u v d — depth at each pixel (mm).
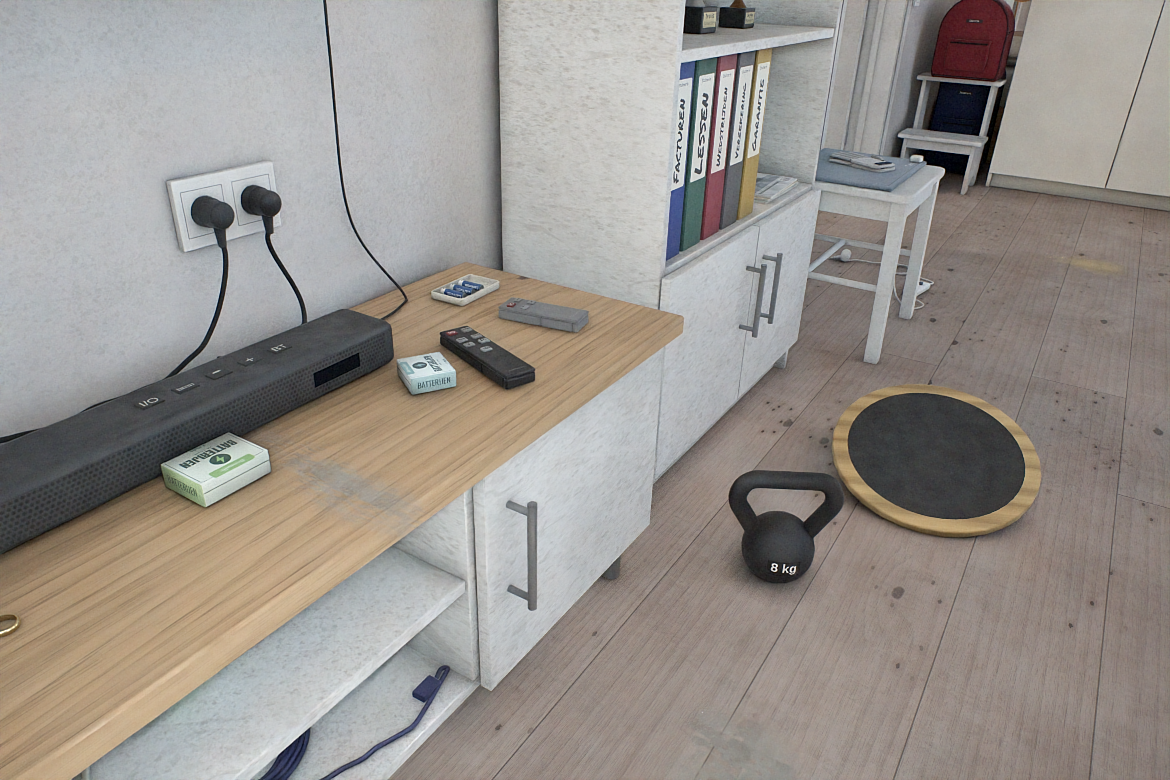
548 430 976
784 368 2205
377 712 1020
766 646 1301
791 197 1867
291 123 1097
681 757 1114
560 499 1095
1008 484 1619
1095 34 3681
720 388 1743
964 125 4254
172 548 723
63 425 783
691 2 1543
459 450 881
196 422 824
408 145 1289
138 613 652
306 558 717
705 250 1523
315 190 1160
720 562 1481
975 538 1565
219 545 729
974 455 1676
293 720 804
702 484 1701
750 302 1760
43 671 597
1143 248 3280
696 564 1474
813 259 3038
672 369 1489
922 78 4023
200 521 759
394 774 1079
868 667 1268
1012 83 3918
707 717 1175
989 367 2247
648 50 1247
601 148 1353
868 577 1455
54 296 899
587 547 1211
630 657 1272
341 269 1241
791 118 1941
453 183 1403
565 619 1341
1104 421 1992
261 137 1064
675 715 1176
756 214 1719
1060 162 3936
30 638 625
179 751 769
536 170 1437
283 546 730
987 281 2875
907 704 1206
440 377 993
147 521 756
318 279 1208
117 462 763
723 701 1201
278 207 1057
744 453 1814
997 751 1137
